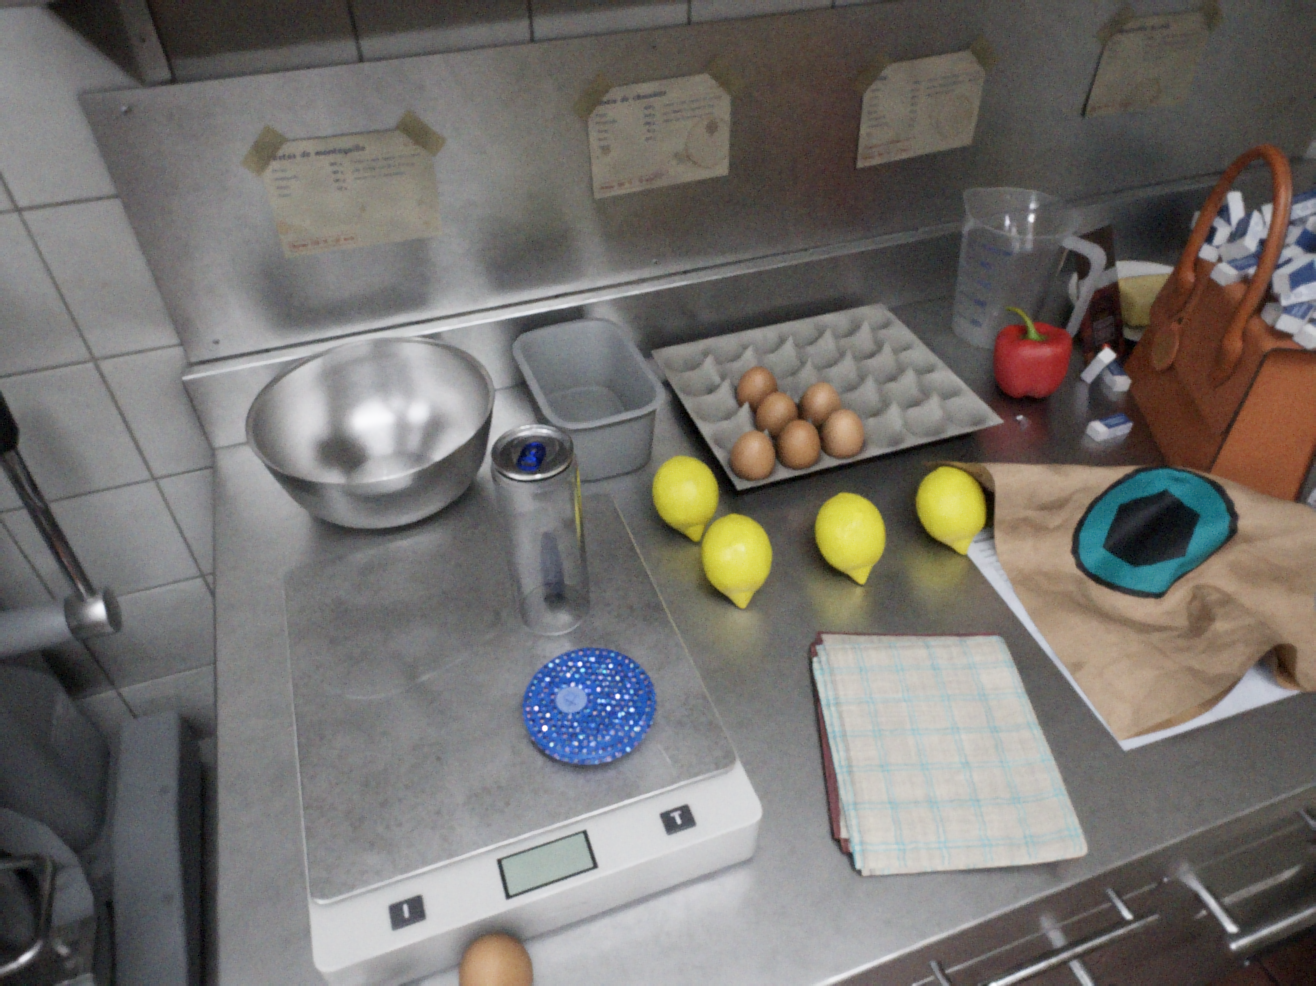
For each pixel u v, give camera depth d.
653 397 0.891
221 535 0.856
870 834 0.624
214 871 1.074
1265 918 0.858
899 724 0.687
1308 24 1.108
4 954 0.708
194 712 1.213
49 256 0.801
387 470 0.920
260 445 0.830
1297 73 1.152
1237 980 1.414
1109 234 1.018
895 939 0.586
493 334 0.974
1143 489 0.799
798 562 0.827
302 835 0.639
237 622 0.779
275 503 0.888
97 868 0.991
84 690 1.125
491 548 0.758
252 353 0.921
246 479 0.914
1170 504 0.799
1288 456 0.842
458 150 0.858
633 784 0.600
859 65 0.942
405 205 0.873
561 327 0.968
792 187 1.007
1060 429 0.966
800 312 1.098
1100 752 0.684
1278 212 0.745
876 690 0.709
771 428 0.914
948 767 0.660
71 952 0.757
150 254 0.824
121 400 0.906
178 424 0.943
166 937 0.952
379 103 0.808
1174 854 0.647
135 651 1.113
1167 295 0.945
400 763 0.612
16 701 0.896
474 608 0.711
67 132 0.746
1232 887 0.924
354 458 0.926
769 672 0.739
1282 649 0.720
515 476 0.584
